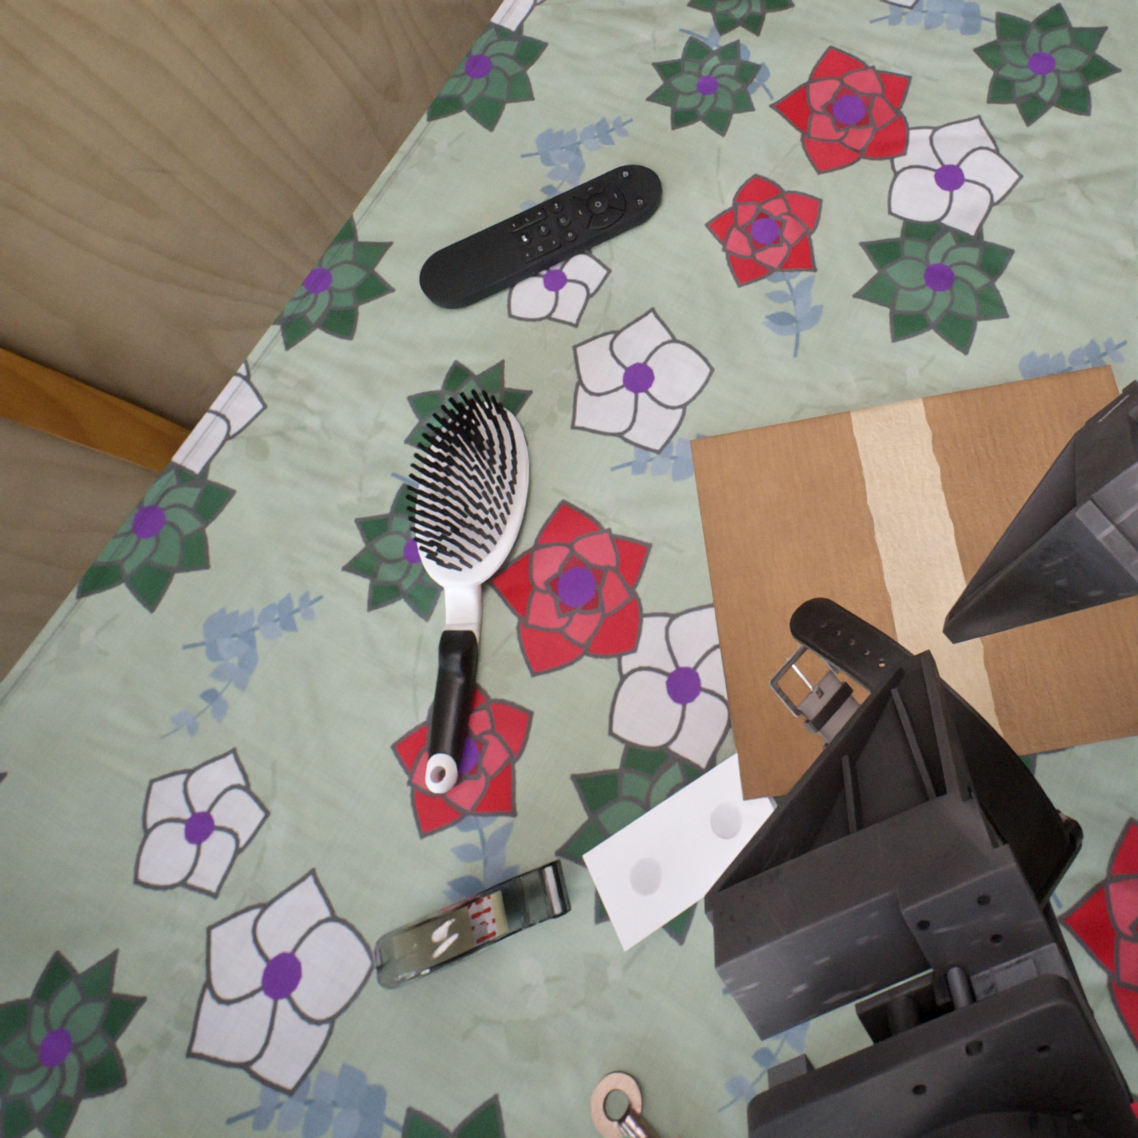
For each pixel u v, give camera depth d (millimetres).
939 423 705
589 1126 591
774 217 770
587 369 738
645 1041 602
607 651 673
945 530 680
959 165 775
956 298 739
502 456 685
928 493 689
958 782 258
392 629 686
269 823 652
